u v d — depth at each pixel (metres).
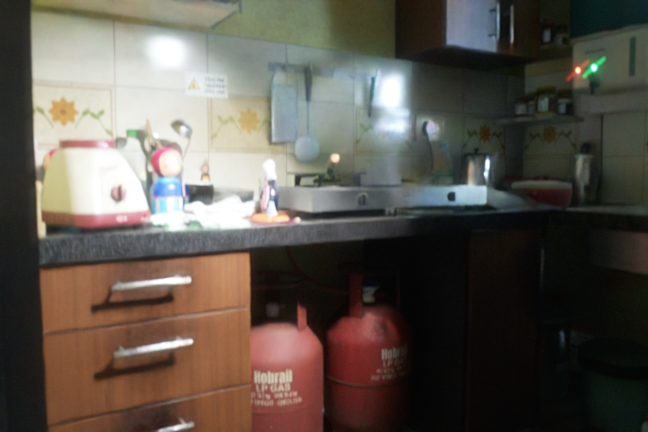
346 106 2.130
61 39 1.588
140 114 1.723
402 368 1.790
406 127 2.296
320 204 1.533
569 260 2.505
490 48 2.112
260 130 1.945
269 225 1.335
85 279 1.133
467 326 1.772
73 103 1.618
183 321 1.251
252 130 1.929
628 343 1.942
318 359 1.645
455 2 2.000
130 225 1.345
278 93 1.937
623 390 1.827
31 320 0.540
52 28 1.573
